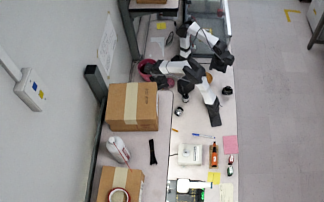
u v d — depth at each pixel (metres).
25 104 0.653
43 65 0.742
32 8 0.648
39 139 0.728
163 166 1.037
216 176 1.502
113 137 0.901
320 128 2.507
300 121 2.572
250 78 2.884
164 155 1.060
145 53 2.002
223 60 1.543
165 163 1.042
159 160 1.050
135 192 0.904
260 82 2.849
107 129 1.135
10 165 0.576
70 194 0.935
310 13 3.142
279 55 3.024
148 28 2.128
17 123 0.615
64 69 0.888
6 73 0.562
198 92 1.798
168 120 1.137
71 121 0.961
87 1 1.046
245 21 3.340
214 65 1.647
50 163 0.792
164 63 1.515
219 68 1.633
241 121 2.633
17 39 0.596
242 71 2.938
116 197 0.897
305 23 3.288
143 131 1.119
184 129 1.670
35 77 0.639
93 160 1.042
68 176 0.926
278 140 2.493
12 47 0.578
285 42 3.124
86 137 1.118
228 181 1.480
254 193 2.255
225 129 1.649
